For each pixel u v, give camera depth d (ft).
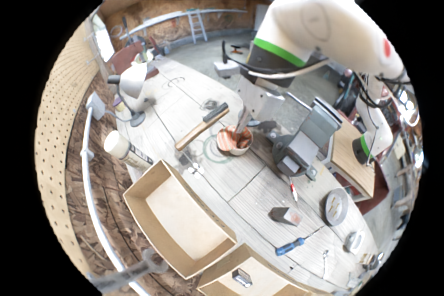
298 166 0.974
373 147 0.866
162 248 0.653
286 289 0.527
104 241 0.244
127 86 1.007
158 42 8.470
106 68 1.446
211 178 1.241
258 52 0.499
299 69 0.386
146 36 6.789
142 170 1.133
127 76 0.938
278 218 0.880
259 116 0.766
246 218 1.059
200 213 1.064
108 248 0.231
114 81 0.867
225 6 8.302
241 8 9.048
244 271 0.762
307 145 0.952
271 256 0.849
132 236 0.561
